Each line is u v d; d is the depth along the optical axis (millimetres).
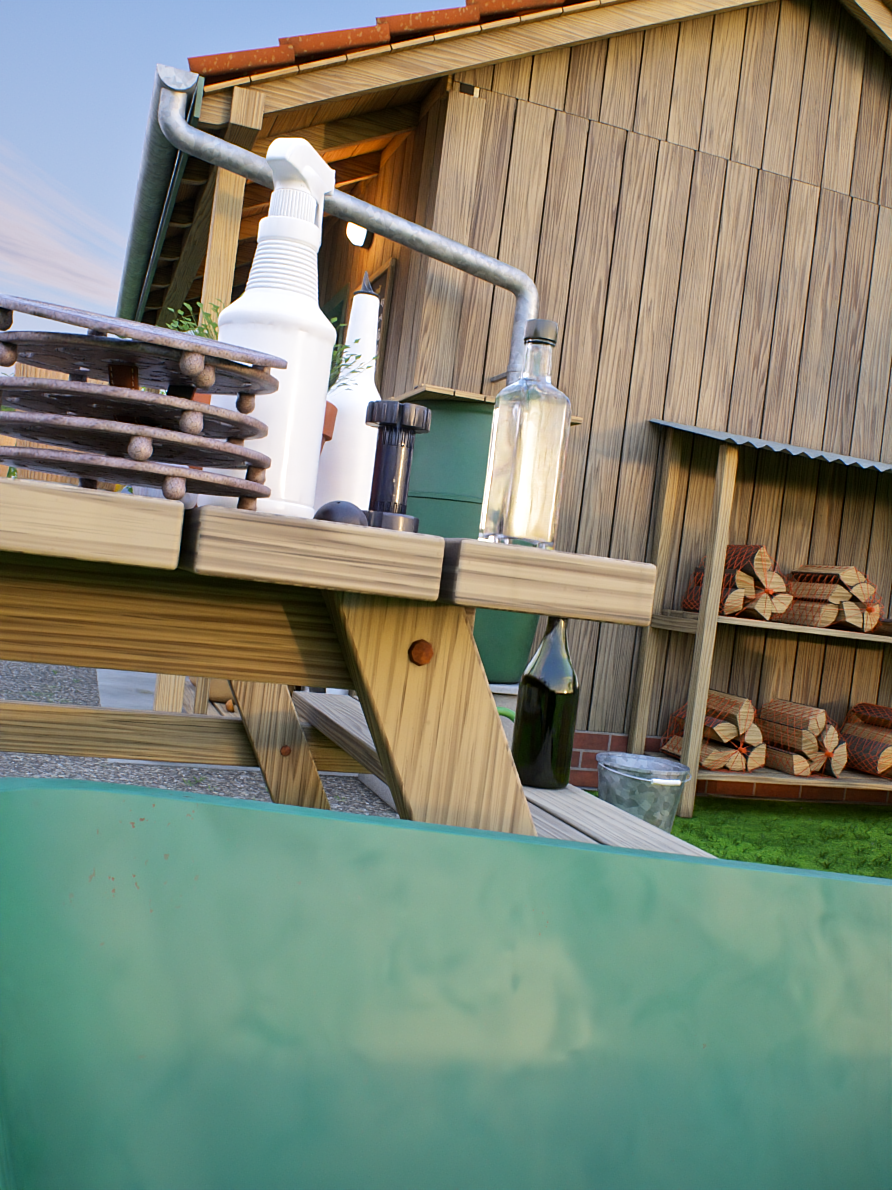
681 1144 479
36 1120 334
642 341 4103
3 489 542
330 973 426
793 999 532
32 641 798
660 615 4063
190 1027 395
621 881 504
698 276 4167
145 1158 371
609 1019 480
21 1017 343
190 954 403
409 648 848
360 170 4716
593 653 4111
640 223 4073
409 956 444
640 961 496
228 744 2061
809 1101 519
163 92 3233
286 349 775
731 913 529
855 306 4416
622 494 4112
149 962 394
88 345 593
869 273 4430
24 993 349
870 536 4509
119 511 561
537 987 467
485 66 3835
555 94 3929
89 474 682
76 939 377
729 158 4183
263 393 722
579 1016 473
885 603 4552
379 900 445
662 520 4114
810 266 4347
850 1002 549
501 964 462
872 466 3854
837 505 4442
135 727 2003
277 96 3441
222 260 3595
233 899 416
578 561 649
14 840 366
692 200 4140
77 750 1971
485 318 3891
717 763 3884
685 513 4208
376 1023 429
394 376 4110
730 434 4034
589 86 3971
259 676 855
